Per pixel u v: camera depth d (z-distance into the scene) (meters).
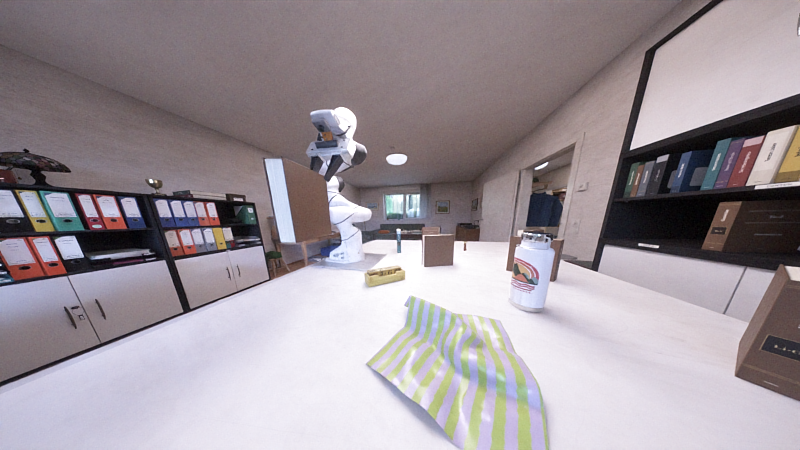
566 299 0.445
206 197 1.617
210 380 0.237
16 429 0.184
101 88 1.268
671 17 0.859
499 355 0.250
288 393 0.217
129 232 1.389
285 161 0.274
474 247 1.206
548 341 0.299
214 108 1.559
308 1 0.805
